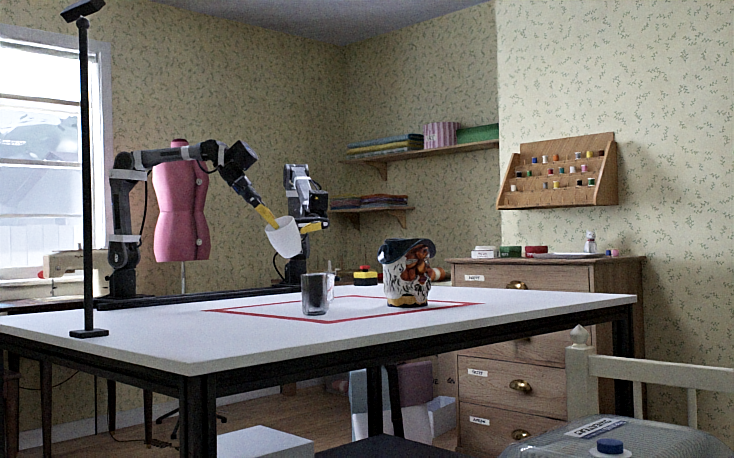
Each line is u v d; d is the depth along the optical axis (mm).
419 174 4856
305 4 4420
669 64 2916
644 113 2987
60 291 3853
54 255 3561
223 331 1538
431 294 2349
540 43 3326
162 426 4074
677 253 2896
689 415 1497
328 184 5245
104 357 1405
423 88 4830
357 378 3162
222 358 1194
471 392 3100
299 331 1500
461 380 3137
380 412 2930
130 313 1995
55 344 1560
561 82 3251
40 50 3852
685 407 2877
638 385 1573
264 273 4812
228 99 4658
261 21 4739
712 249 2803
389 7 4520
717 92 2789
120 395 4083
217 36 4617
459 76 4619
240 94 4725
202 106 4520
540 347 2863
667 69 2922
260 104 4837
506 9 3455
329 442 3657
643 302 2993
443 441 3628
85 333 1495
